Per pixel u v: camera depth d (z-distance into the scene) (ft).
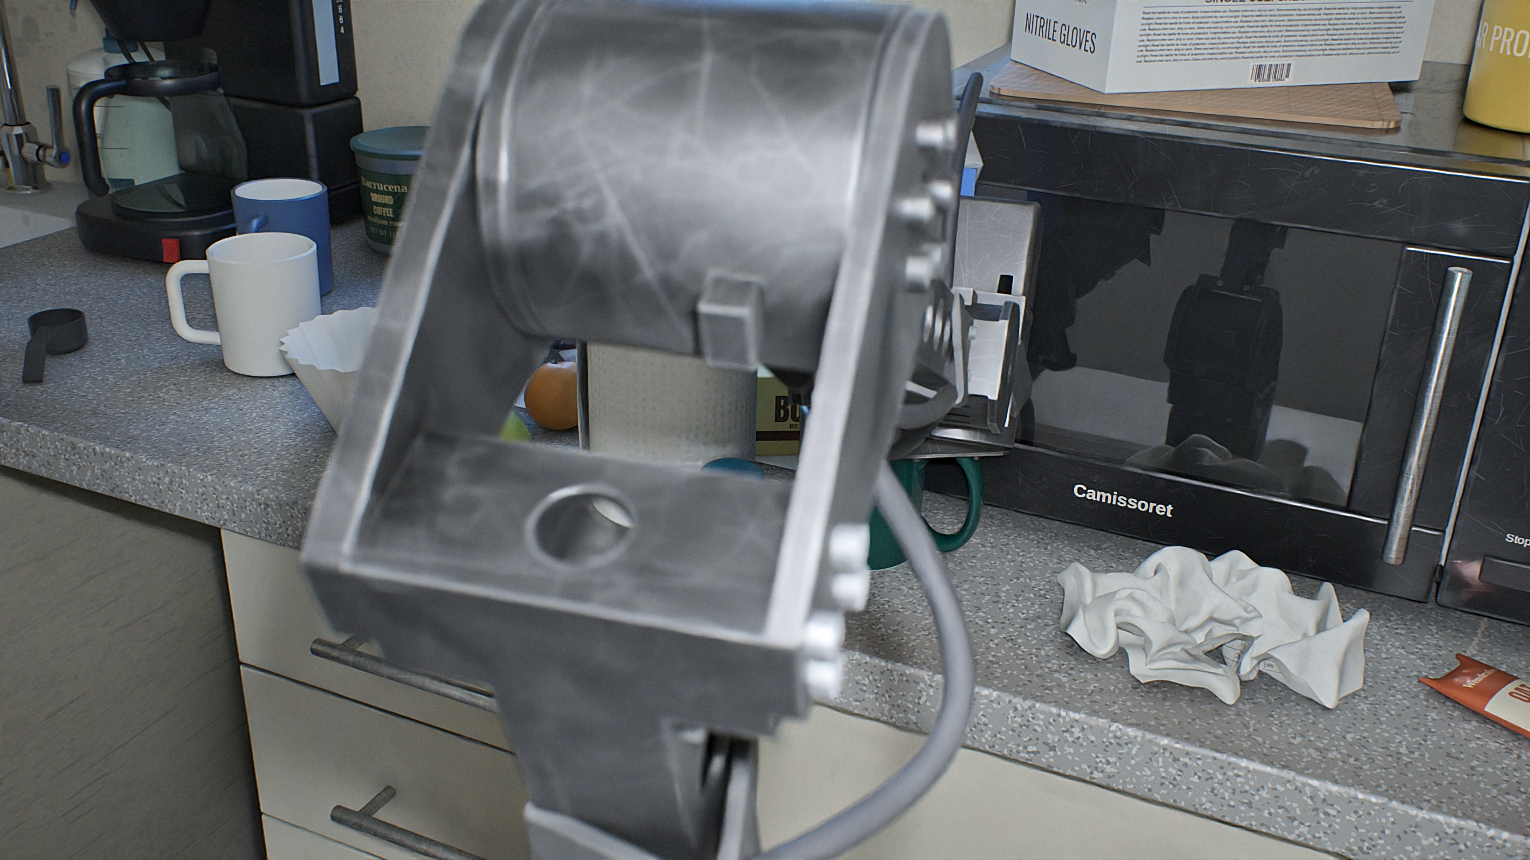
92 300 4.207
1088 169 2.724
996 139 2.778
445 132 0.827
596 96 0.814
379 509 0.775
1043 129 2.733
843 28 0.812
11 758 5.002
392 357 0.786
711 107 0.798
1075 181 2.743
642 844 0.885
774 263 0.804
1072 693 2.531
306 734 3.591
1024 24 3.131
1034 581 2.886
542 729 0.815
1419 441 2.508
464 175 0.823
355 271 4.529
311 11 4.625
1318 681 2.530
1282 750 2.399
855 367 0.743
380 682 3.403
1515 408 2.559
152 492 3.295
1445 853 2.276
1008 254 2.313
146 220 4.501
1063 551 3.004
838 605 0.790
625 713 0.778
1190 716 2.479
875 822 0.960
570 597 0.723
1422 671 2.632
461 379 0.854
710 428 2.940
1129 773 2.468
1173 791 2.444
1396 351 2.609
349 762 3.560
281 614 3.464
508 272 0.858
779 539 0.741
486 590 0.730
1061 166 2.744
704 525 0.751
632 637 0.723
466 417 0.868
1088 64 2.910
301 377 3.279
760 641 0.697
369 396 0.781
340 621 0.787
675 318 0.852
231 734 6.006
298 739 3.612
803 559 0.709
